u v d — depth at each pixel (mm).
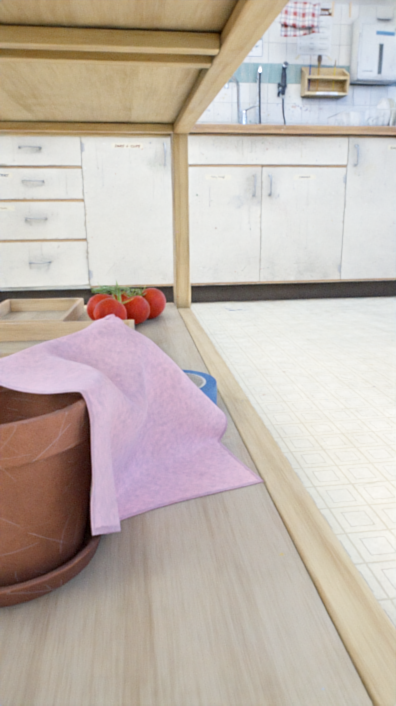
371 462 1055
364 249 2868
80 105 1017
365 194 2789
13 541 331
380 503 908
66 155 2535
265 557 383
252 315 2534
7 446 300
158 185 2630
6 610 334
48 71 768
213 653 300
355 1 3070
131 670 290
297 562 377
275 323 2352
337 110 3216
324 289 2983
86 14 547
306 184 2731
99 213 2626
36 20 563
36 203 2573
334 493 941
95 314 1085
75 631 317
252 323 2356
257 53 3066
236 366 1710
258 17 503
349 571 369
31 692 277
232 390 741
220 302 2898
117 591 350
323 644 306
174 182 1288
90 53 642
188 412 532
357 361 1756
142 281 2746
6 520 322
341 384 1527
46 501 333
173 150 1268
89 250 2667
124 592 349
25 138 2490
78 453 344
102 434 346
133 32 588
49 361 422
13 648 305
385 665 293
